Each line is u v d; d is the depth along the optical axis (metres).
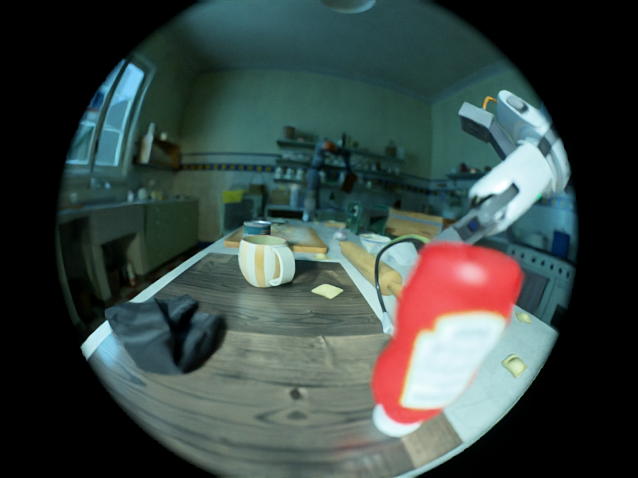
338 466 0.063
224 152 2.780
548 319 0.563
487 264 0.062
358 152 2.868
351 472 0.056
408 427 0.084
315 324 0.255
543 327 0.157
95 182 1.038
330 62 2.396
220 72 2.426
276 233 0.776
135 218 1.342
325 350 0.204
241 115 2.687
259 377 0.151
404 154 3.123
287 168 2.789
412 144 3.102
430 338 0.075
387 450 0.074
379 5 0.952
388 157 2.861
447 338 0.070
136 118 1.427
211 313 0.240
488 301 0.061
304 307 0.298
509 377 0.104
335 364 0.182
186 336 0.162
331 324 0.258
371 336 0.234
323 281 0.408
